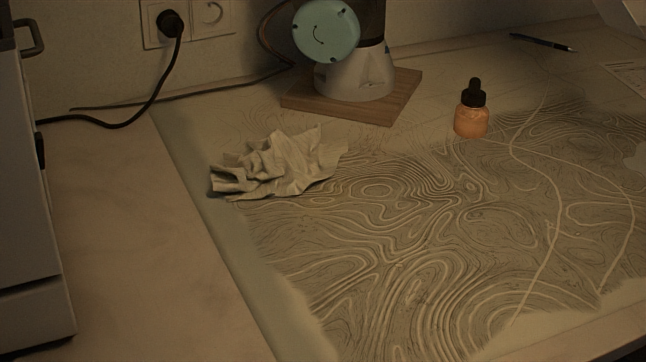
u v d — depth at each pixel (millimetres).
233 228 950
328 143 1110
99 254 902
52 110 1196
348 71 1177
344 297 848
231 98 1239
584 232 950
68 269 877
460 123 1135
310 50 1043
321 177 1026
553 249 921
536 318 820
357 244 927
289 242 929
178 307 829
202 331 800
